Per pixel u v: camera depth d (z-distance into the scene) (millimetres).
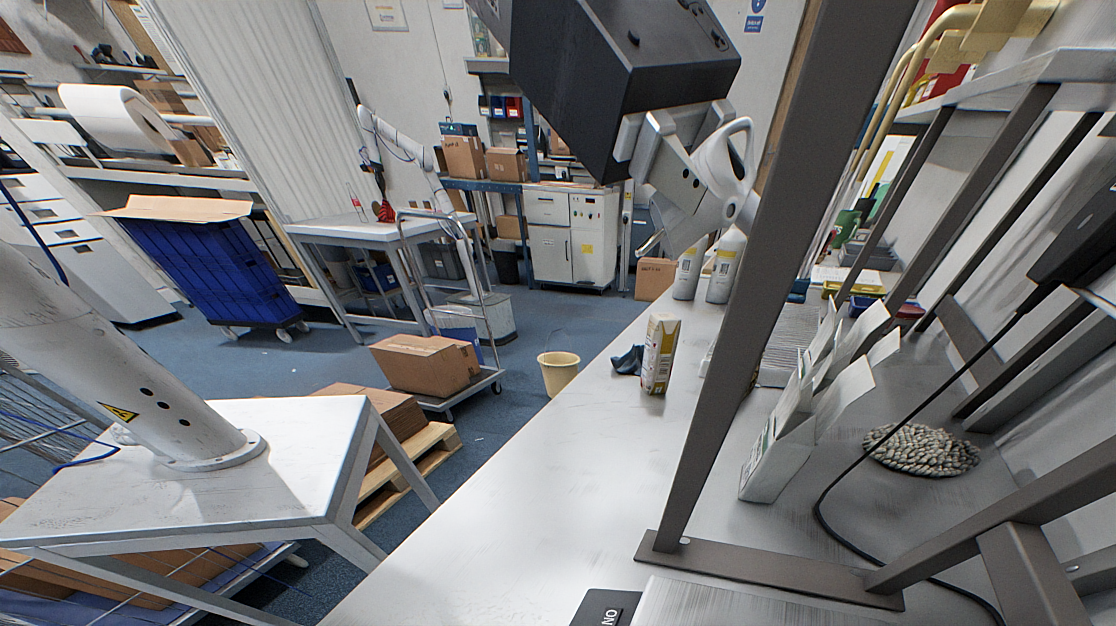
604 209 3038
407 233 2114
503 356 2678
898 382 575
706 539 342
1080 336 368
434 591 295
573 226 3184
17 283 257
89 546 360
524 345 2821
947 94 482
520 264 4390
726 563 316
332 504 385
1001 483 413
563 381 2130
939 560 242
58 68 2362
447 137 2937
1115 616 286
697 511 366
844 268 1024
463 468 1811
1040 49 296
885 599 297
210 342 2670
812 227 112
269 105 1861
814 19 2810
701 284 900
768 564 317
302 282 2687
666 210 197
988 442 469
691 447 203
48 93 2361
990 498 395
